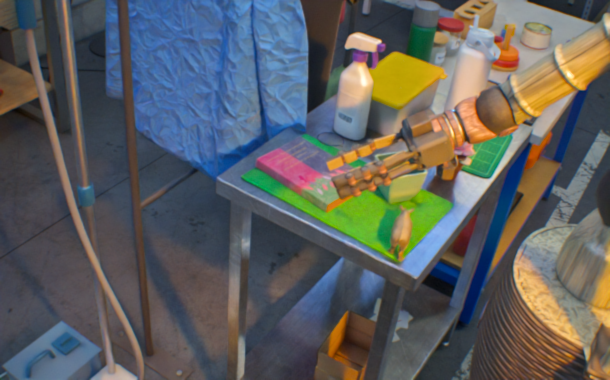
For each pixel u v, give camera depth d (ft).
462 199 5.012
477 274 7.446
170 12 5.690
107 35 6.165
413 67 5.954
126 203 9.192
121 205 9.148
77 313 7.549
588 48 3.136
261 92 5.513
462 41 7.745
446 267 7.765
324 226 4.624
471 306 7.710
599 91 13.311
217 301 7.913
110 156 10.031
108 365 6.093
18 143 10.087
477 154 5.507
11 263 8.066
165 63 6.025
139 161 9.996
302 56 5.230
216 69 5.705
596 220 3.641
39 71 3.893
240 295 5.577
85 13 12.851
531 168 9.488
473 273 7.041
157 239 8.673
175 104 6.202
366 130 5.668
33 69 3.871
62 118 10.259
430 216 4.795
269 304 7.952
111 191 9.370
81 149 4.680
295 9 5.048
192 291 8.003
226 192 4.974
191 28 5.632
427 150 3.541
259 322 7.714
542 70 3.327
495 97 3.548
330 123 5.705
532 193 8.999
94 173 9.663
